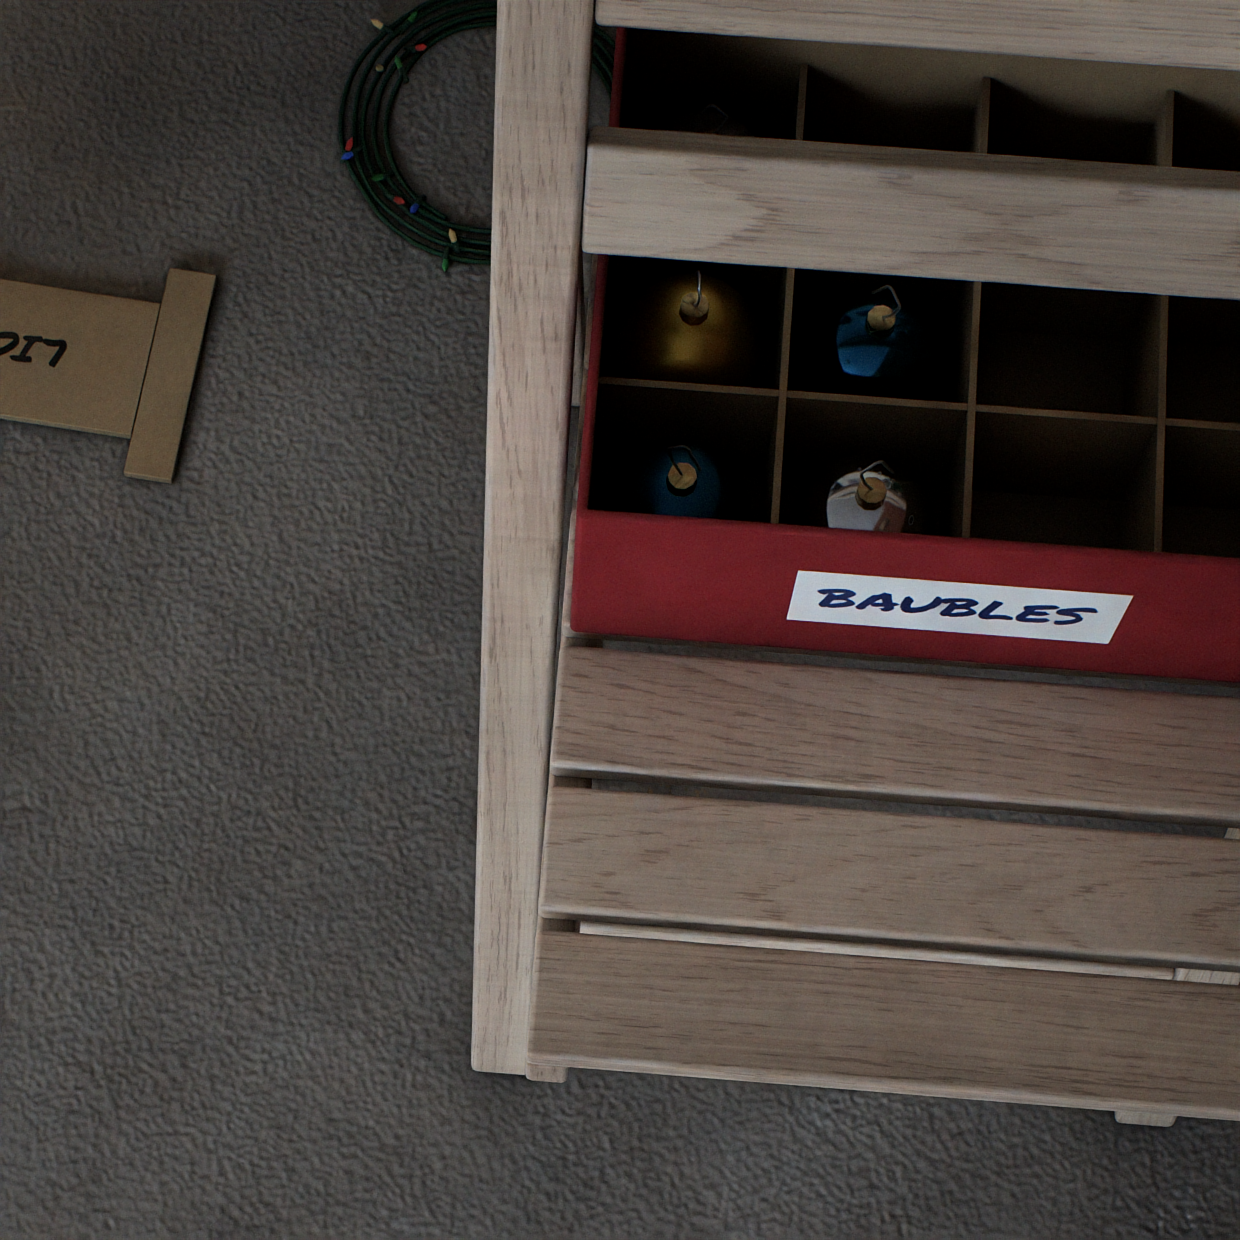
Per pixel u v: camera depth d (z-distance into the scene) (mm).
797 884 1090
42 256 1662
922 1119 1526
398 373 1641
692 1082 1532
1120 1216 1512
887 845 1094
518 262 1025
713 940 1401
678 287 1087
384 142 1680
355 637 1599
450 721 1586
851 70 1102
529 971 1436
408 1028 1541
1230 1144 1521
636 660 1114
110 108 1687
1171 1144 1522
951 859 1092
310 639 1599
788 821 1097
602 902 1089
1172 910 1087
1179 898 1088
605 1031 1076
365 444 1630
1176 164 1145
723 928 1093
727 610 1083
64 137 1682
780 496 1127
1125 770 1101
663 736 1106
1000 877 1090
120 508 1621
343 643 1599
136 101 1688
